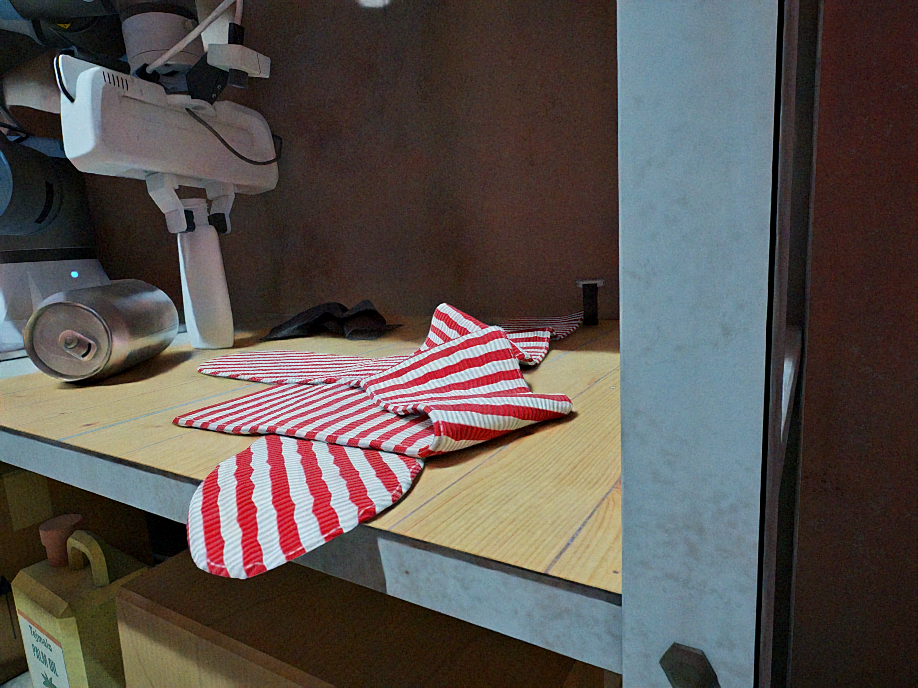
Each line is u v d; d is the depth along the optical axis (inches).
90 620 25.42
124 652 17.46
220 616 15.64
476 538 6.48
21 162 20.11
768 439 4.40
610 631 5.58
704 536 4.78
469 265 27.78
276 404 11.96
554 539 6.36
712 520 4.72
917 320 20.15
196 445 10.24
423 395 11.09
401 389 11.40
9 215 19.82
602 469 8.19
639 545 5.10
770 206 4.12
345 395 11.91
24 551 32.81
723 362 4.47
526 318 23.18
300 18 30.61
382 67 29.84
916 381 20.45
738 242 4.27
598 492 7.46
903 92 19.24
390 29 29.17
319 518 7.00
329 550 7.54
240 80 18.86
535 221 26.34
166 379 16.03
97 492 10.70
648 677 5.28
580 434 9.69
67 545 27.59
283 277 35.74
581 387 12.69
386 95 30.04
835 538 22.60
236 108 21.33
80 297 15.36
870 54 19.45
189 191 37.79
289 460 8.80
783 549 20.65
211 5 35.15
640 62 4.40
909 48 18.96
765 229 4.16
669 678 5.08
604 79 24.17
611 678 15.42
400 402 10.60
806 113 18.04
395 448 8.77
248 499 7.69
